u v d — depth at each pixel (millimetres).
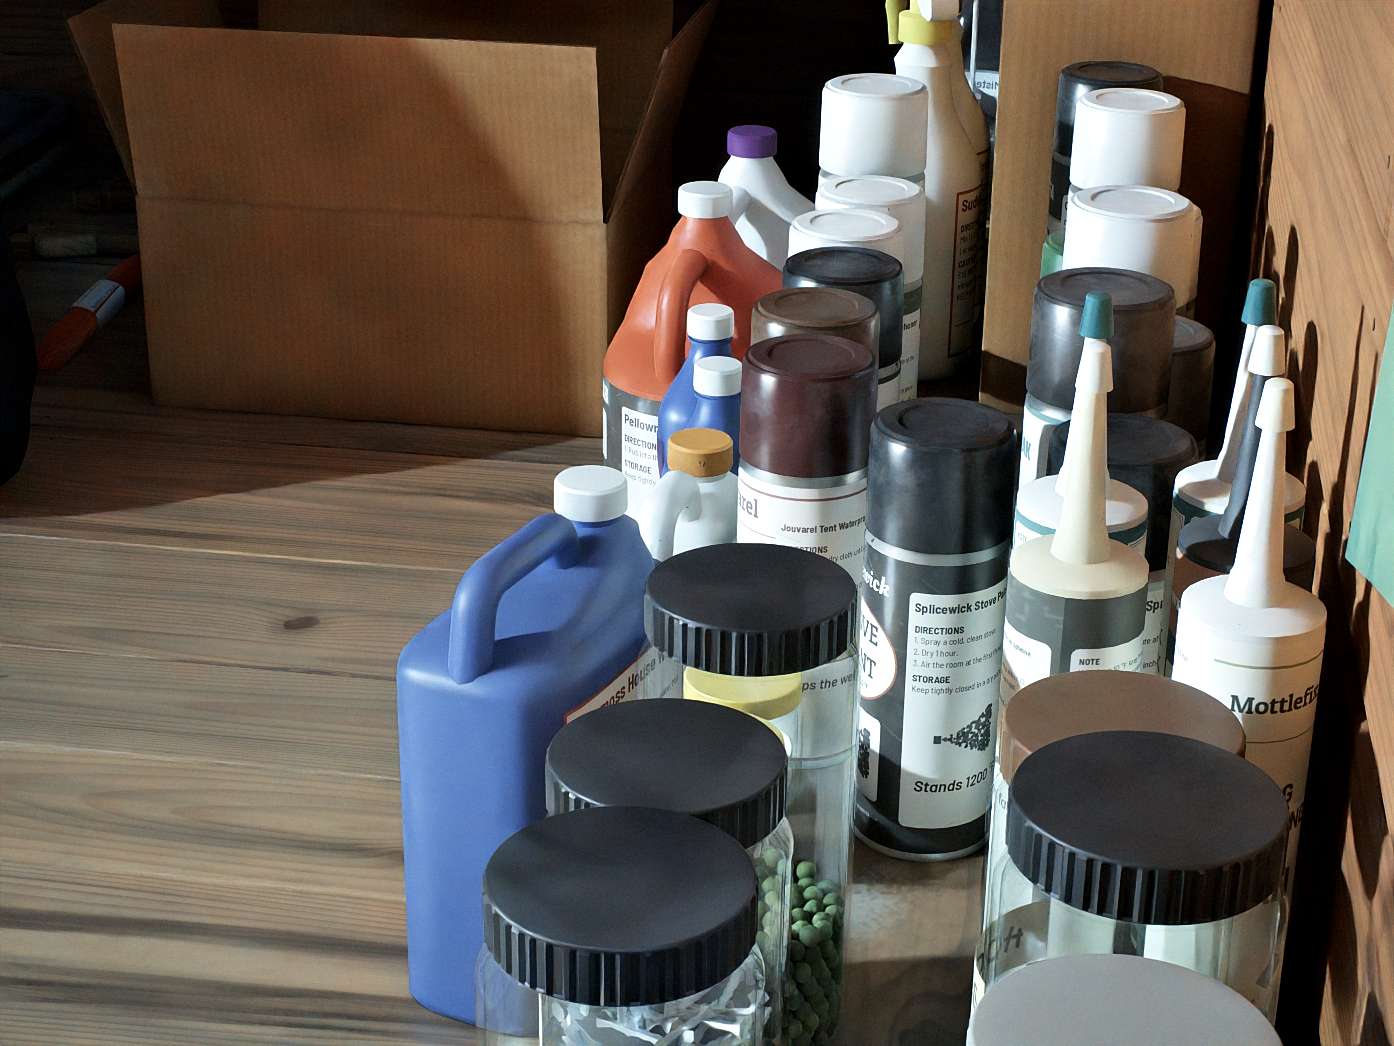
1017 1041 604
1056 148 1497
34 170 2806
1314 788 972
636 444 1835
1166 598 974
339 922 1428
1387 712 787
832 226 1323
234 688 1701
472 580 1241
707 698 1102
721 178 1987
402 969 1384
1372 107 952
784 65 2851
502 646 1261
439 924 1310
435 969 1324
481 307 2122
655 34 2348
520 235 2089
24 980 1369
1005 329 1608
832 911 950
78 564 1893
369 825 1531
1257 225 1495
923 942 1039
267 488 2039
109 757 1608
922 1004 997
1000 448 1031
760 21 2835
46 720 1654
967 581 1046
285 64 2039
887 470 1037
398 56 2018
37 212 2792
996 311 1604
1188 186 1550
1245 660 835
